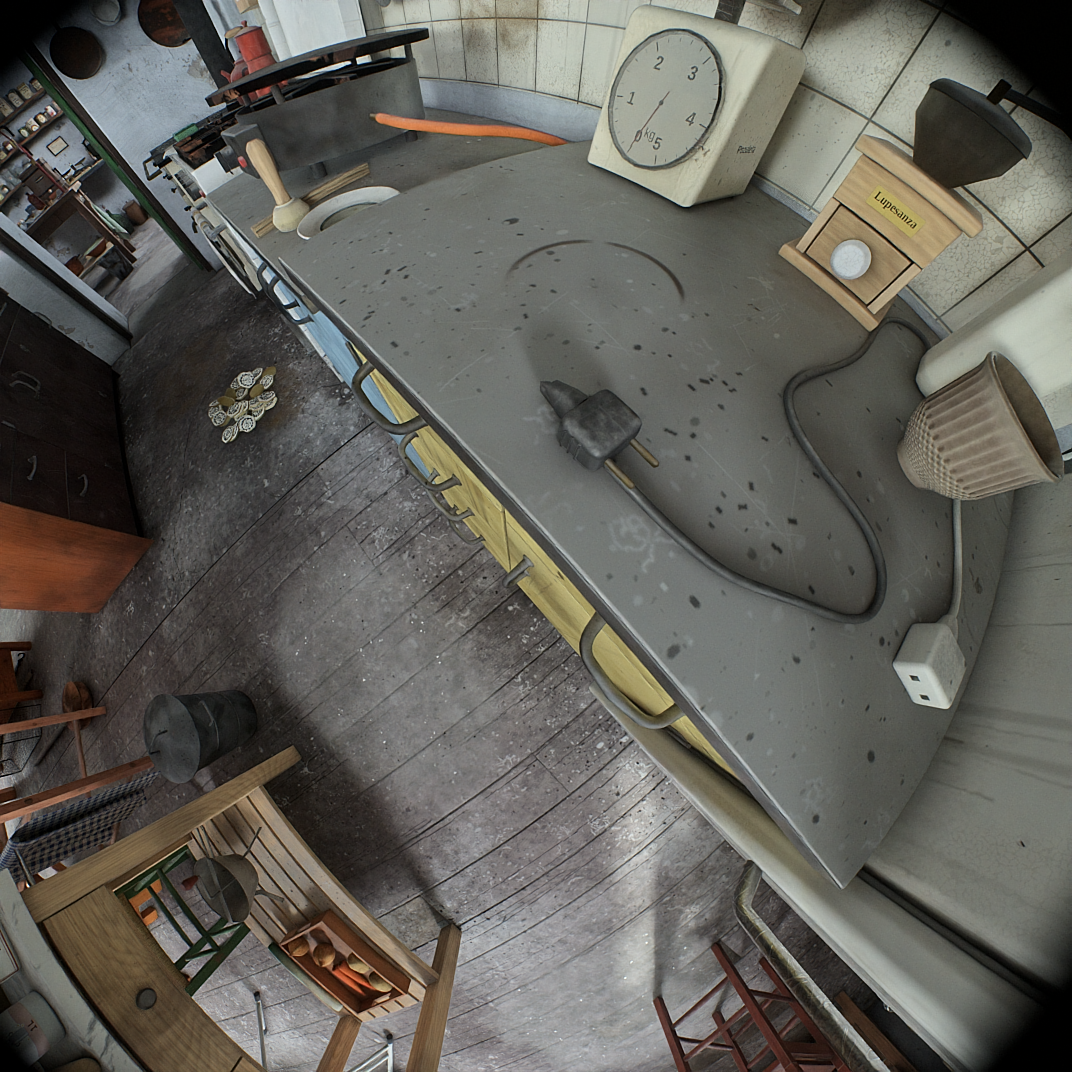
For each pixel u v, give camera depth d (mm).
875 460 153
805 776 118
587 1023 639
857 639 131
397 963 562
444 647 955
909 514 145
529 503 148
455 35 240
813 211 210
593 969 706
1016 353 85
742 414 158
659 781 859
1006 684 102
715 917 734
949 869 69
